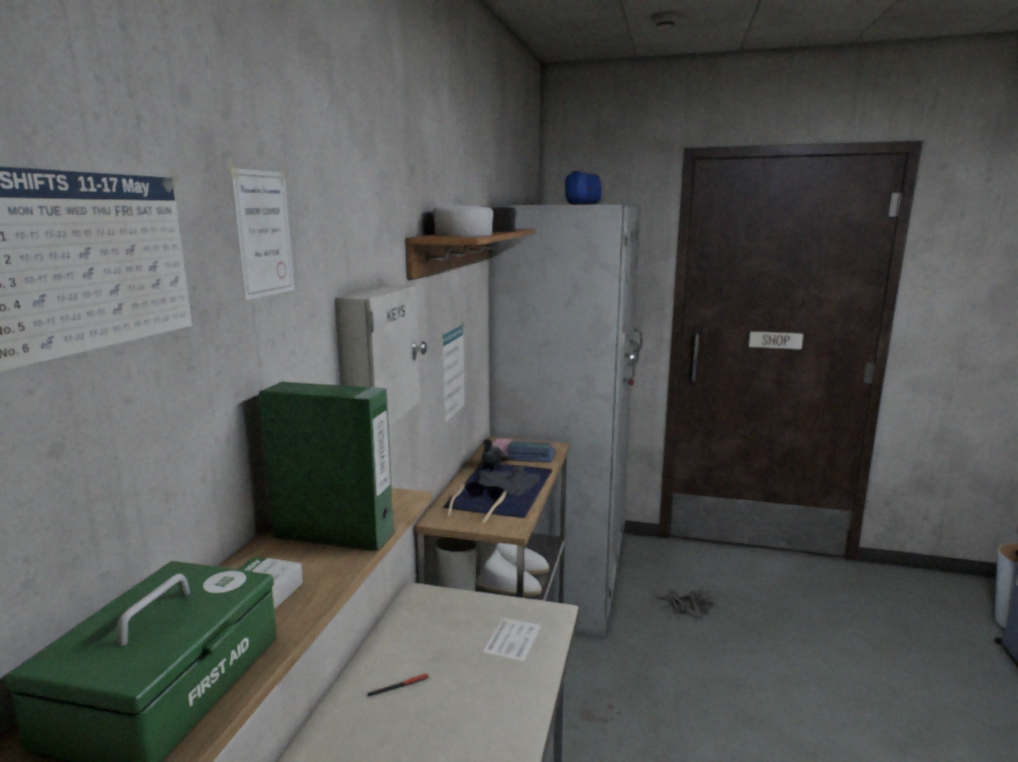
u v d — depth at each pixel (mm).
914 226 3059
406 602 1834
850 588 3252
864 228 3109
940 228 3037
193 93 983
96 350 845
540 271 2537
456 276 2204
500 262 2566
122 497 900
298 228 1270
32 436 770
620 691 2560
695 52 3061
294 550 1146
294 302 1271
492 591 2338
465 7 2128
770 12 2445
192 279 1002
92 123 822
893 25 2657
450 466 2269
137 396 913
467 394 2410
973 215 2995
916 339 3174
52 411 792
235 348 1109
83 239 817
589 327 2546
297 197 1260
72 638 764
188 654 741
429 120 1886
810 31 2721
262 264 1165
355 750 1343
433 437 2083
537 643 1663
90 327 833
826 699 2530
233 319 1099
